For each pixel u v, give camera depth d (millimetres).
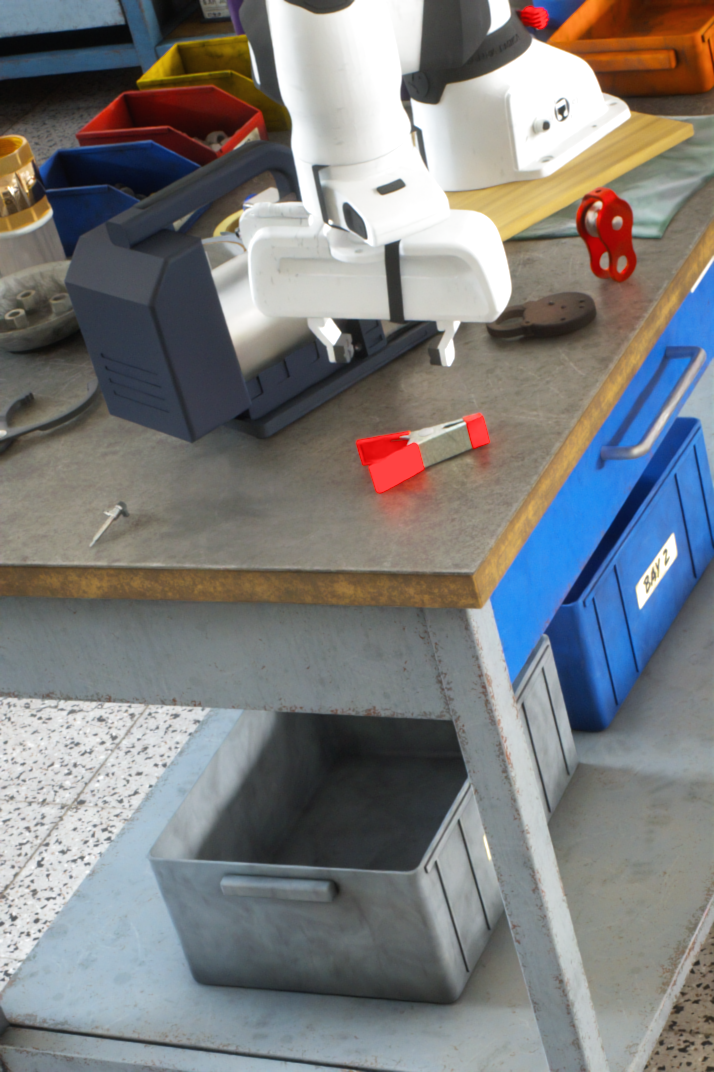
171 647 2086
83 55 5200
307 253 1868
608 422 2158
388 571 1886
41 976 2649
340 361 1943
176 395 2024
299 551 1941
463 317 1867
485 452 1993
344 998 2499
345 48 1714
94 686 2156
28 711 3500
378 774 2780
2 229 2431
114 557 2007
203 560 1967
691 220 2244
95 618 2100
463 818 2434
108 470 2131
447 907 2412
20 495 2135
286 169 2071
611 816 2625
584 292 2179
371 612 1971
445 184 2391
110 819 3239
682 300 2193
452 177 2383
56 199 2494
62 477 2143
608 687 2736
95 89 5550
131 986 2598
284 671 2052
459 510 1930
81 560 2016
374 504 1970
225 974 2544
